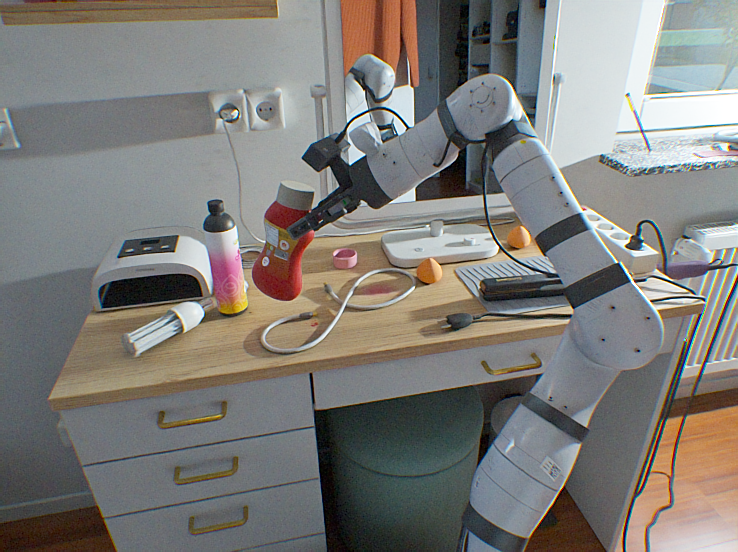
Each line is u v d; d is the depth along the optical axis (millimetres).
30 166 1035
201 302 909
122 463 851
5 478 1373
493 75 633
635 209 1405
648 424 1112
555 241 606
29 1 839
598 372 644
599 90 1221
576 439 617
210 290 987
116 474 859
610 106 1246
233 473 870
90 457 831
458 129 652
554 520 1364
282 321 911
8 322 1175
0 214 1065
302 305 964
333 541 1366
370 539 1210
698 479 1519
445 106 659
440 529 1185
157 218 1138
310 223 718
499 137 649
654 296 974
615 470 1248
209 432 860
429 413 1155
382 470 1074
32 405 1288
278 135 1111
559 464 595
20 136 1006
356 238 1217
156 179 1099
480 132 643
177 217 1146
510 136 645
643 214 1419
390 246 1122
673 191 1404
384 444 1087
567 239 601
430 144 673
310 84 1076
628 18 1155
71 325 1211
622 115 1355
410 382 904
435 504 1133
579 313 589
